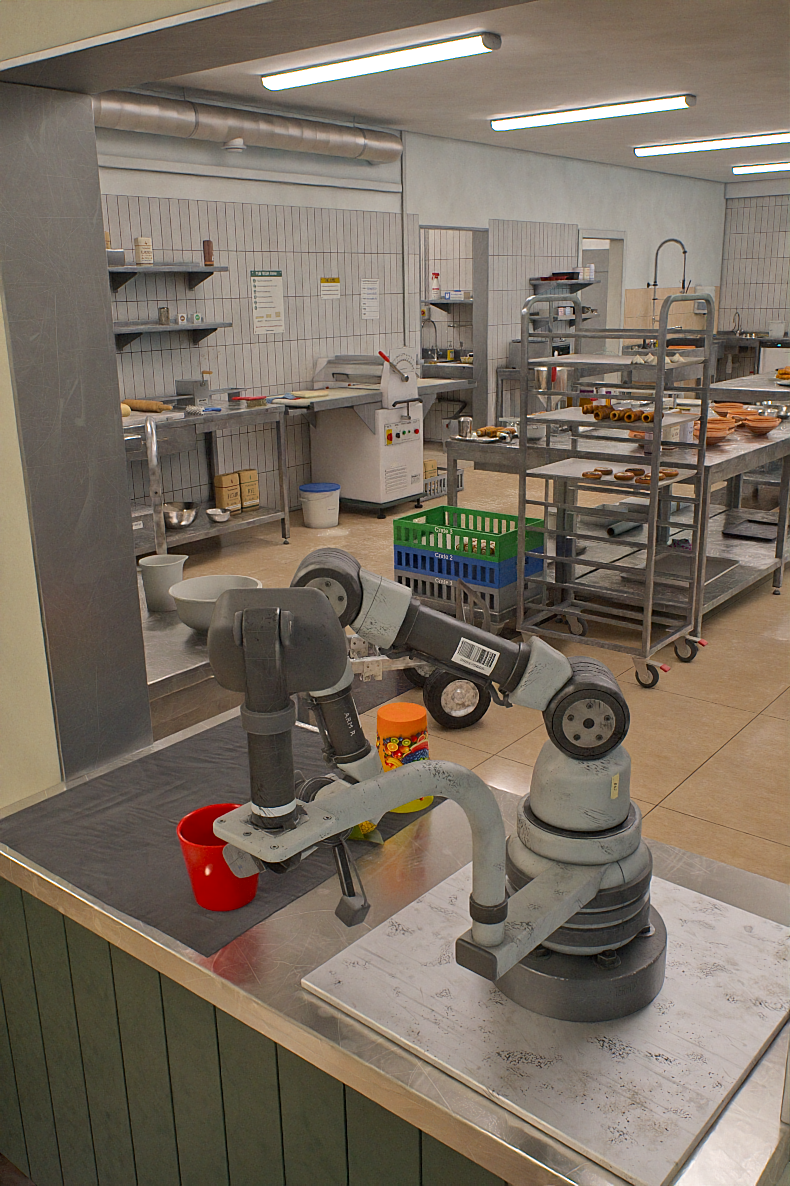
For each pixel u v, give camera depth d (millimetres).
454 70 5727
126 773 1467
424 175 8244
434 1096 875
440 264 10365
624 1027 937
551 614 4724
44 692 1429
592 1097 857
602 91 6447
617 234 10832
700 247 12518
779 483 7407
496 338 9420
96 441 1389
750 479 7533
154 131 5940
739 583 4961
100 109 5576
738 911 1105
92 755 1472
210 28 979
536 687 910
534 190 9504
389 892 1170
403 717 1327
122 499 1438
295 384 7500
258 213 6954
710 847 3041
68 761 1441
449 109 7010
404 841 1276
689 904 1119
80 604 1413
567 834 934
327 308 7628
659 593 4827
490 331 9327
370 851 1255
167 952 1078
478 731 3857
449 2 904
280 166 7040
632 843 944
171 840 1287
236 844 642
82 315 1340
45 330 1302
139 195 6203
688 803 3298
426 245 10416
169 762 1499
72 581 1396
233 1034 1311
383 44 5075
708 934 1067
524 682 909
